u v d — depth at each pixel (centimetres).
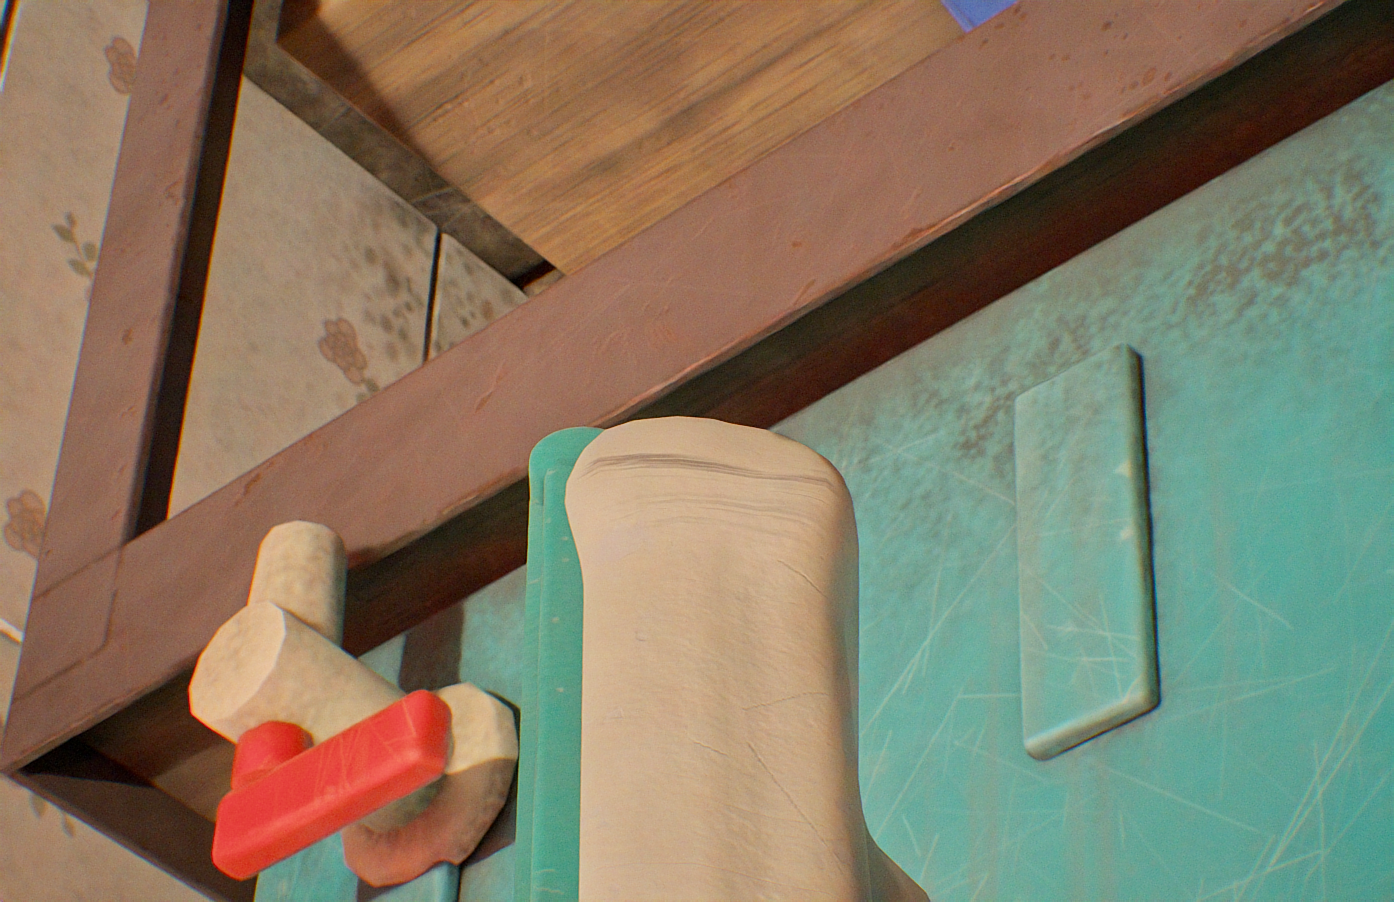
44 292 92.2
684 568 14.2
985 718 59.2
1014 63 63.3
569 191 96.2
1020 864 56.7
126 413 79.3
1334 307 58.7
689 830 12.8
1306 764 53.7
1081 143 60.8
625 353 66.9
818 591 14.4
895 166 64.1
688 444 15.0
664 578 14.2
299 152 103.3
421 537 71.2
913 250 62.7
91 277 93.8
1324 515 56.2
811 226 64.9
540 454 15.2
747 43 92.1
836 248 64.0
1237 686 55.5
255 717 64.9
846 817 13.2
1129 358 60.8
